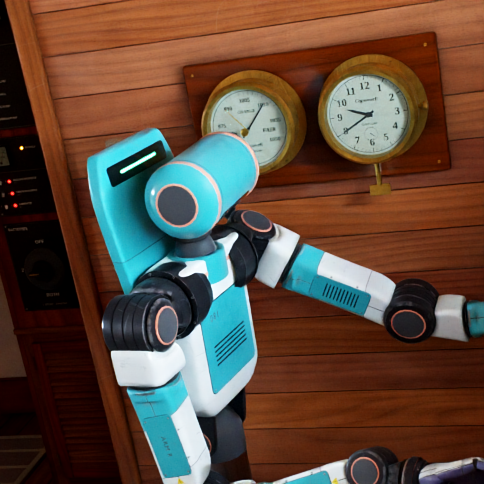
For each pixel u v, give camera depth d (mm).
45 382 3714
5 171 3488
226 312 1938
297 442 2403
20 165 3465
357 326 2264
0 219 3559
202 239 1887
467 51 2009
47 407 3749
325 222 2202
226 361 1941
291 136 2068
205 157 1795
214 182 1752
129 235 1861
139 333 1716
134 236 1873
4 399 4628
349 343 2283
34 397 3774
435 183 2112
